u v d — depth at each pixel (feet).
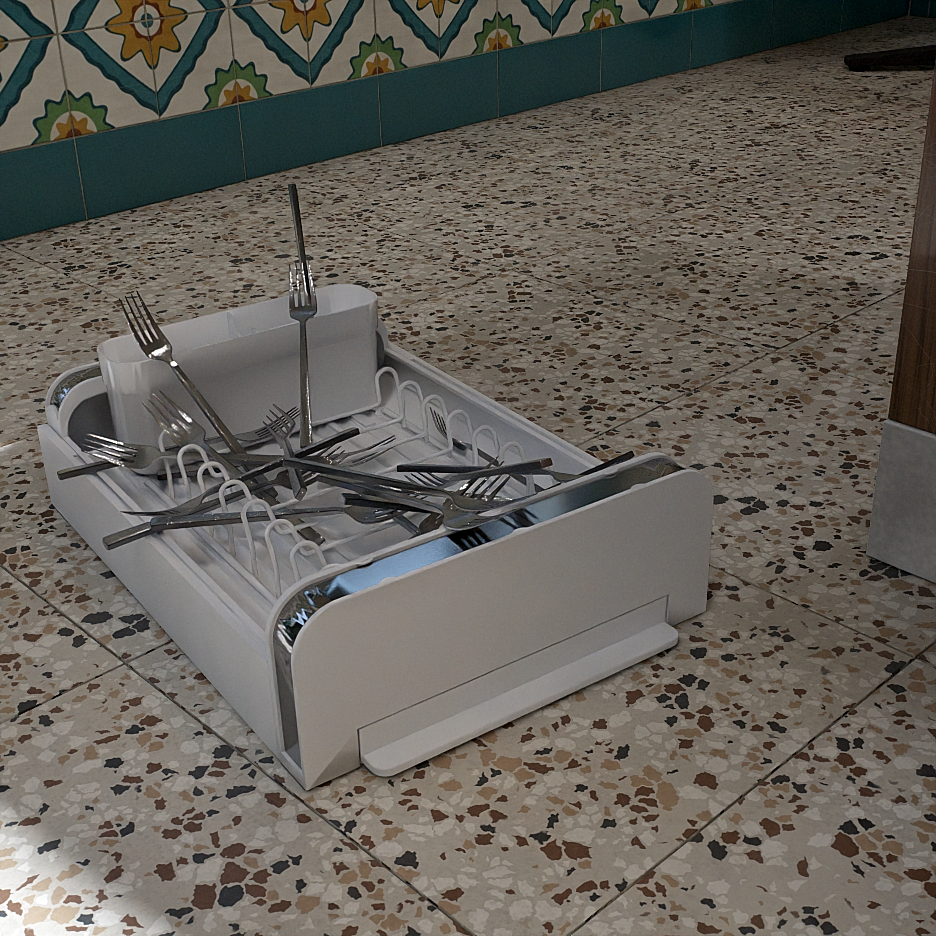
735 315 5.107
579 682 3.034
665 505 3.081
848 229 6.005
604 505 2.963
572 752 2.872
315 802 2.752
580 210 6.359
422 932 2.438
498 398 4.489
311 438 3.477
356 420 3.994
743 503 3.815
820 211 6.254
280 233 6.156
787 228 6.040
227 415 3.754
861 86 8.600
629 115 8.051
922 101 8.187
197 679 3.136
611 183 6.755
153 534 3.243
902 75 8.867
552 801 2.738
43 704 3.066
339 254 5.868
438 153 7.364
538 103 8.258
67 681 3.142
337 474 3.157
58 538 3.733
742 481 3.932
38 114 6.062
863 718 2.949
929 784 2.755
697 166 6.999
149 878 2.574
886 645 3.197
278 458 3.463
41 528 3.785
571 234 6.038
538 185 6.755
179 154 6.630
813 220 6.135
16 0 5.828
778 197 6.470
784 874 2.542
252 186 6.868
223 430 3.520
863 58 8.937
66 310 5.330
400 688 2.813
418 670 2.823
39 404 4.538
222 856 2.621
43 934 2.455
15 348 4.988
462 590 2.810
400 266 5.707
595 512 2.955
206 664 3.091
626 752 2.867
